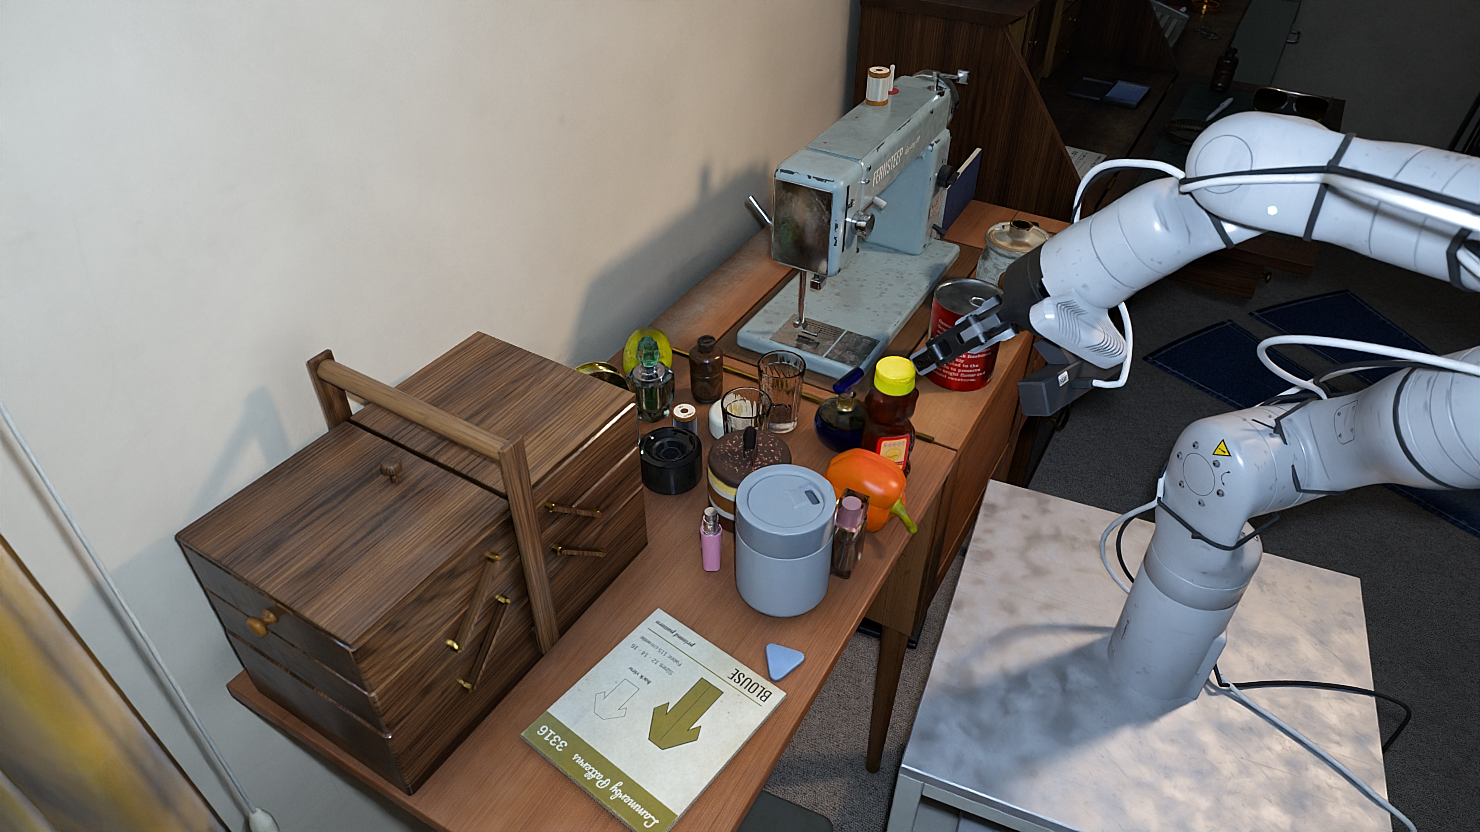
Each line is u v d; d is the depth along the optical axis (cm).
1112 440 225.3
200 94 65.5
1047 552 111.8
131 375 67.6
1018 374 140.6
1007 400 139.2
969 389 115.1
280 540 68.9
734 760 76.6
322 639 64.2
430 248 89.4
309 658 68.2
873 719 148.5
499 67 89.8
